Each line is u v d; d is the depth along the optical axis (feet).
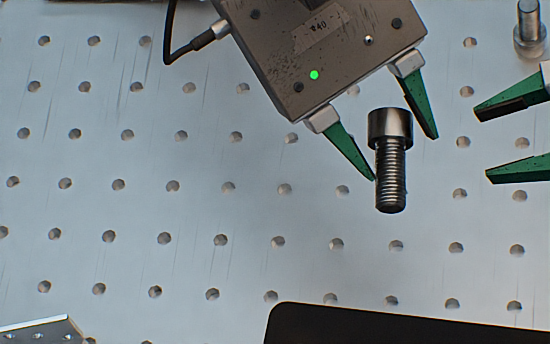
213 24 2.882
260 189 4.191
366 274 4.008
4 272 4.219
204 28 4.485
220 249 4.126
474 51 4.273
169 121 4.353
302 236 4.098
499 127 4.142
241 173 4.226
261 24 2.858
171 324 4.046
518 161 2.898
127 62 4.480
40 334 4.039
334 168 4.178
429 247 4.011
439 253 3.998
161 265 4.136
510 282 3.920
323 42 2.897
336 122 2.960
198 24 4.497
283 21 2.868
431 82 4.251
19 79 4.525
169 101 4.386
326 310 3.966
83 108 4.431
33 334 4.009
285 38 2.876
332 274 4.027
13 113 4.470
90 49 4.528
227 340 3.993
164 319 4.057
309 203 4.141
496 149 4.112
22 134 4.465
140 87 4.473
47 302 4.148
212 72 4.406
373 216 4.086
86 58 4.515
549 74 2.924
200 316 4.041
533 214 4.000
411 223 4.055
